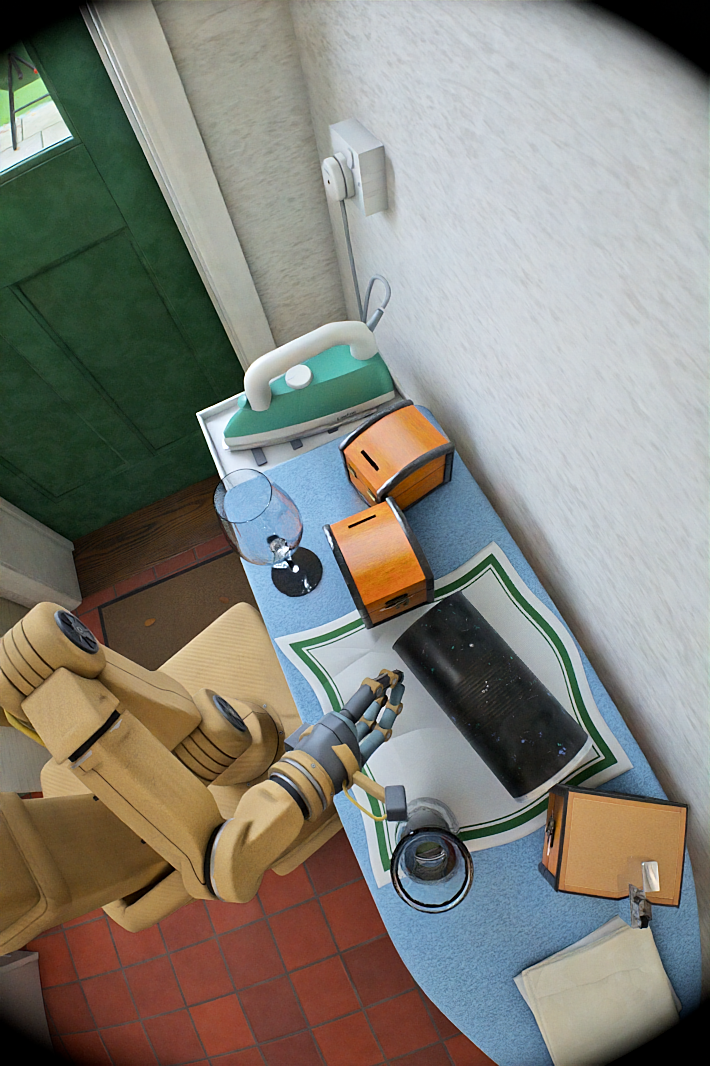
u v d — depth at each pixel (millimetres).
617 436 417
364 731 519
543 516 628
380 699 532
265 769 668
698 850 568
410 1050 1099
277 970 1217
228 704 593
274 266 952
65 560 1709
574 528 563
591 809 439
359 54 501
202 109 670
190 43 587
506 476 684
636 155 265
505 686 493
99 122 797
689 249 266
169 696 499
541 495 608
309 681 621
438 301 638
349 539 577
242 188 798
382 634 630
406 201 585
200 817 372
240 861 369
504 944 487
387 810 413
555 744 467
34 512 1581
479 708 493
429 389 827
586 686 572
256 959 1233
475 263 507
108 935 1297
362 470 622
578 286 376
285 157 781
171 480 1738
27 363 1156
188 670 754
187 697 539
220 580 1653
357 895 1265
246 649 755
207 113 678
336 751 444
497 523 664
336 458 737
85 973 1260
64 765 726
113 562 1738
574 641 595
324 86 633
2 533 1408
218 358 1378
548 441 534
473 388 659
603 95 261
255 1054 1136
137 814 362
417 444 612
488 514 671
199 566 1687
